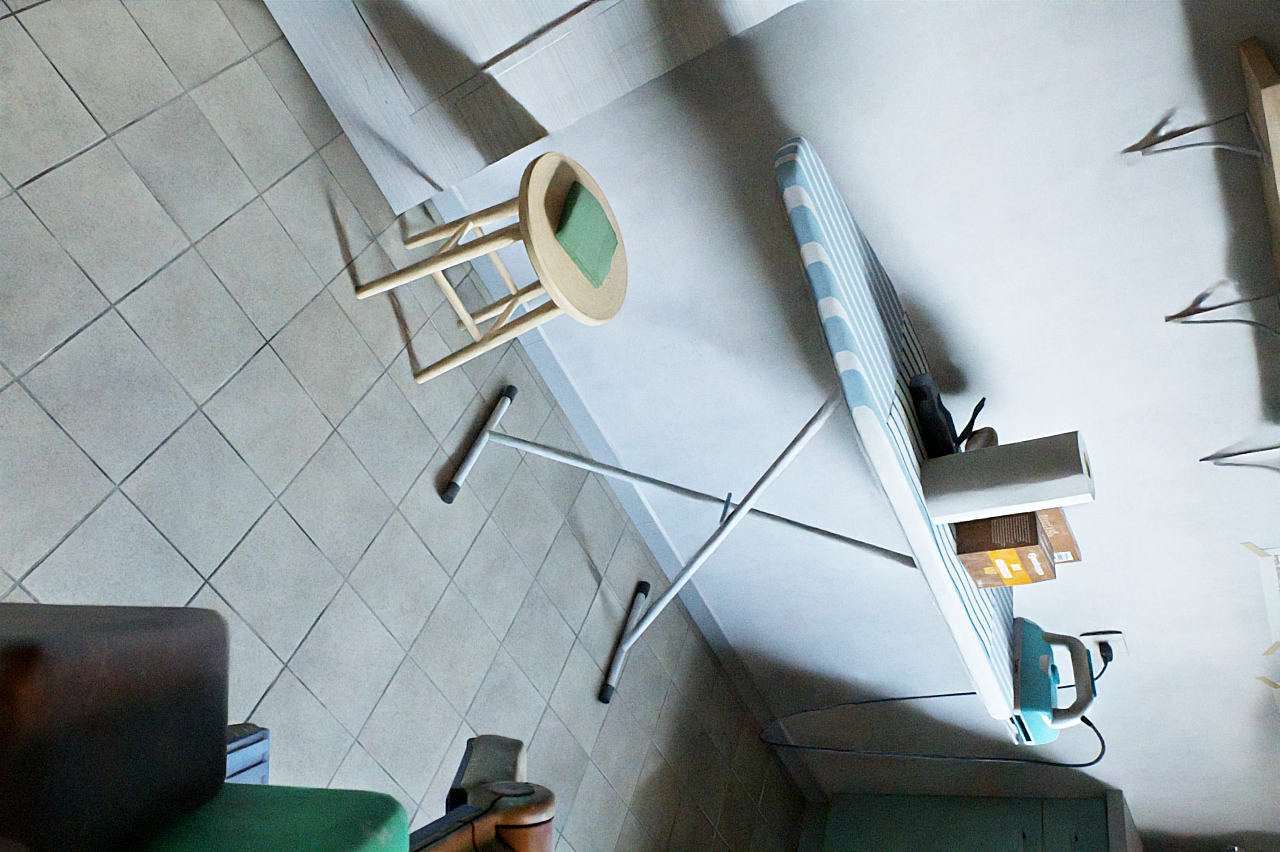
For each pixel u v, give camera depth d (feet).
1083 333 5.526
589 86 5.170
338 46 5.637
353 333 5.795
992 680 5.434
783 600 8.033
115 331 4.515
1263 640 6.451
